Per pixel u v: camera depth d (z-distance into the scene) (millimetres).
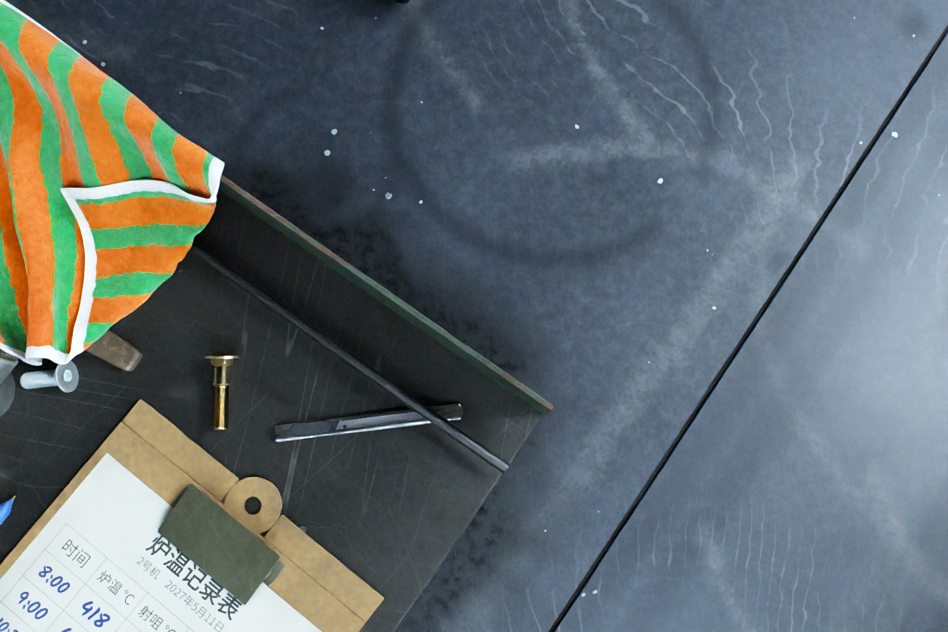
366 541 585
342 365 604
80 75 552
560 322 1418
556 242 1439
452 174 1458
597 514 1369
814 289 1428
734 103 1479
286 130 1469
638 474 1379
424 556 584
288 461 594
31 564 579
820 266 1434
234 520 568
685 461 1383
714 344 1413
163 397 600
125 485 587
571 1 1509
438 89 1482
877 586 1353
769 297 1431
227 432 597
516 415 599
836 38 1499
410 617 1343
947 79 1488
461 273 1431
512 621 1343
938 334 1417
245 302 611
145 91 1480
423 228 1443
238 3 1506
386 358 605
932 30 1502
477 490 591
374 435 597
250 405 600
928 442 1389
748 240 1441
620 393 1400
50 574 578
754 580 1354
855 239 1442
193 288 613
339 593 577
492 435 597
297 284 613
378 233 1441
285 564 580
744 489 1376
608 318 1419
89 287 603
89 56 1490
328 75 1485
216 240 618
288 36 1497
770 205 1451
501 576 1353
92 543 581
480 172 1458
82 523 583
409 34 1498
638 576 1354
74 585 577
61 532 582
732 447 1386
